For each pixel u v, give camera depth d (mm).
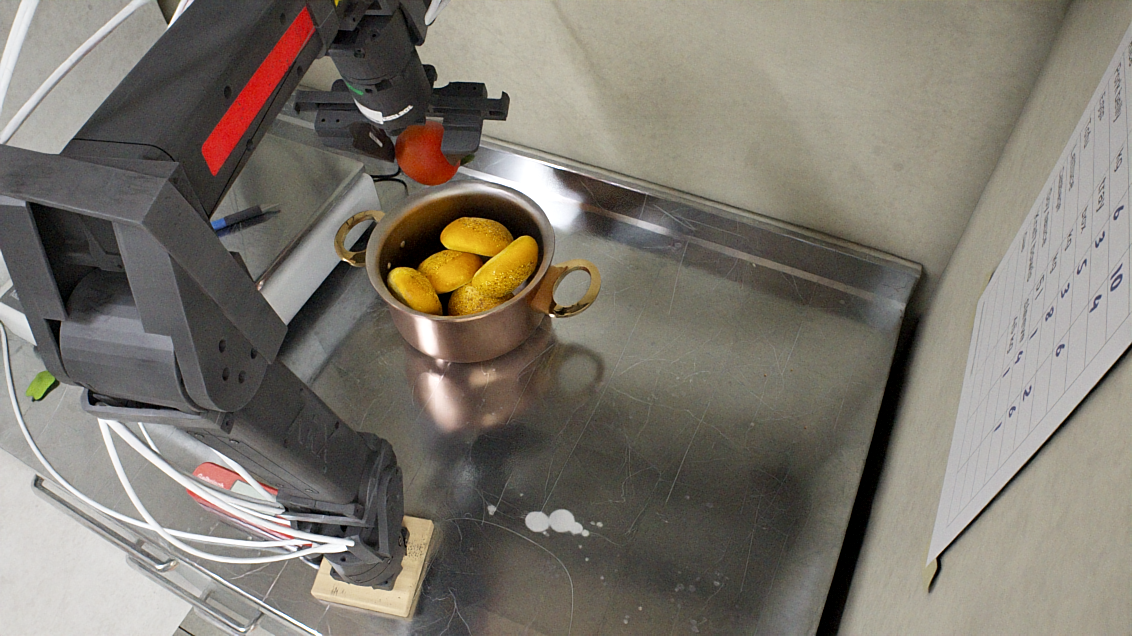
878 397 746
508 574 654
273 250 765
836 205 773
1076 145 397
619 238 883
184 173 283
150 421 347
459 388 769
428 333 735
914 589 441
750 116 740
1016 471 326
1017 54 579
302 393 441
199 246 295
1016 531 308
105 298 319
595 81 790
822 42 649
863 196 750
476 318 699
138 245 281
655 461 714
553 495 697
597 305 826
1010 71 591
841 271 814
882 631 480
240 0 362
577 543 669
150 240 278
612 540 670
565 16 745
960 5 572
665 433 731
